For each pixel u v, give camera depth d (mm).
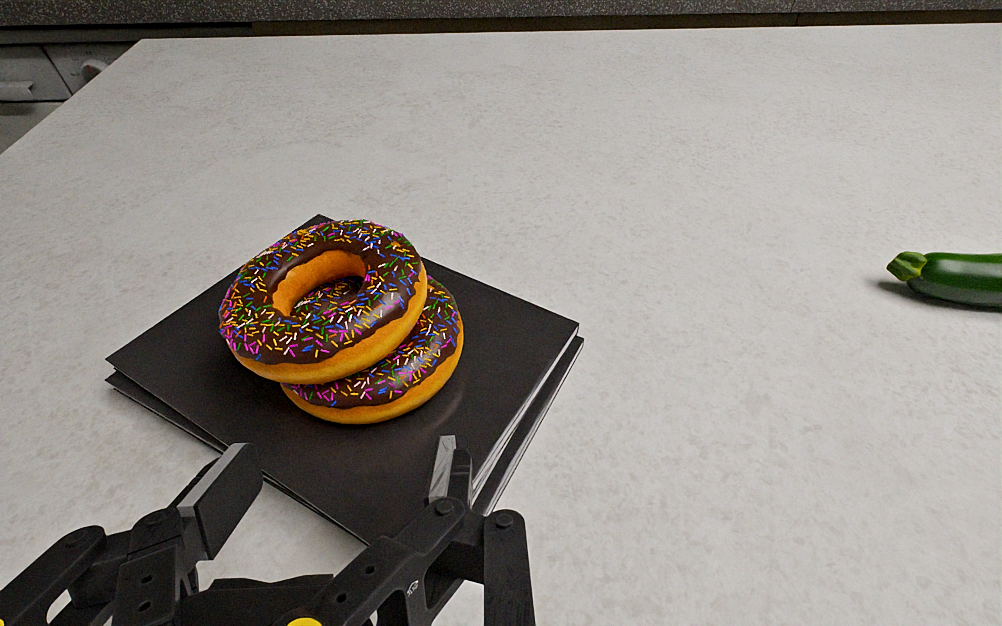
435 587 145
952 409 305
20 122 957
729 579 237
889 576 239
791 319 356
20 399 300
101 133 531
